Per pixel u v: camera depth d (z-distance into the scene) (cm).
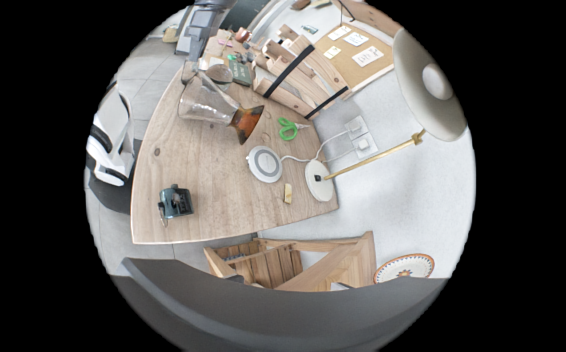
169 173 16.2
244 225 22.2
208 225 18.1
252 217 23.8
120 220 36.2
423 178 24.8
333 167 52.8
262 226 24.5
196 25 8.6
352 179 45.9
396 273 20.1
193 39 11.5
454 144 13.9
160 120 16.4
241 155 26.8
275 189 29.9
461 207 11.4
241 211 22.8
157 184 14.4
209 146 22.4
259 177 26.9
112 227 29.8
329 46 47.8
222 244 78.2
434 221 20.1
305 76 34.0
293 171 36.3
